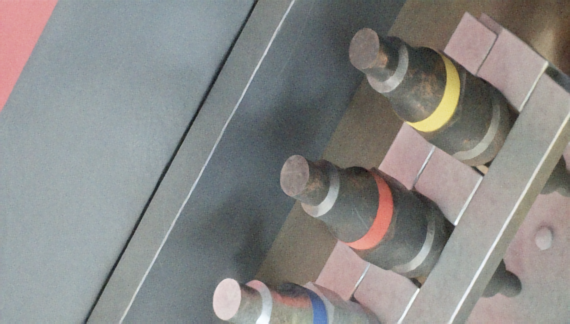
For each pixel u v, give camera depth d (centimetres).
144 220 67.2
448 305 54.8
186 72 66.8
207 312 70.5
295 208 71.1
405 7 69.7
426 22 68.8
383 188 52.5
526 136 54.3
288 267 70.6
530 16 65.5
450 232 56.4
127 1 62.7
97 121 64.7
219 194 67.3
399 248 53.5
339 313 53.8
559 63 64.2
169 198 66.6
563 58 64.1
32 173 63.6
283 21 64.9
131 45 64.0
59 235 66.3
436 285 55.3
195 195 66.2
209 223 67.7
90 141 64.9
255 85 65.5
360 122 69.9
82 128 64.3
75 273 68.1
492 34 56.1
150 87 65.8
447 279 55.0
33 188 64.0
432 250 54.9
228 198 67.8
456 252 55.1
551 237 62.2
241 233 69.5
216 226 68.1
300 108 68.2
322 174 50.3
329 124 70.1
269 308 51.2
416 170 56.9
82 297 69.1
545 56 64.7
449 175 55.9
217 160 66.1
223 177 66.9
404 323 55.8
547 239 62.3
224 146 66.0
